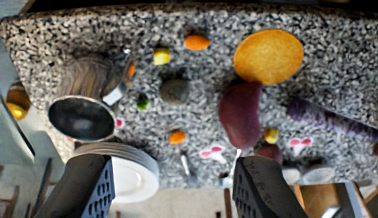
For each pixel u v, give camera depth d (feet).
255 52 1.636
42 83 1.787
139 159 2.189
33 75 1.736
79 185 0.243
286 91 1.869
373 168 2.616
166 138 2.206
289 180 2.550
